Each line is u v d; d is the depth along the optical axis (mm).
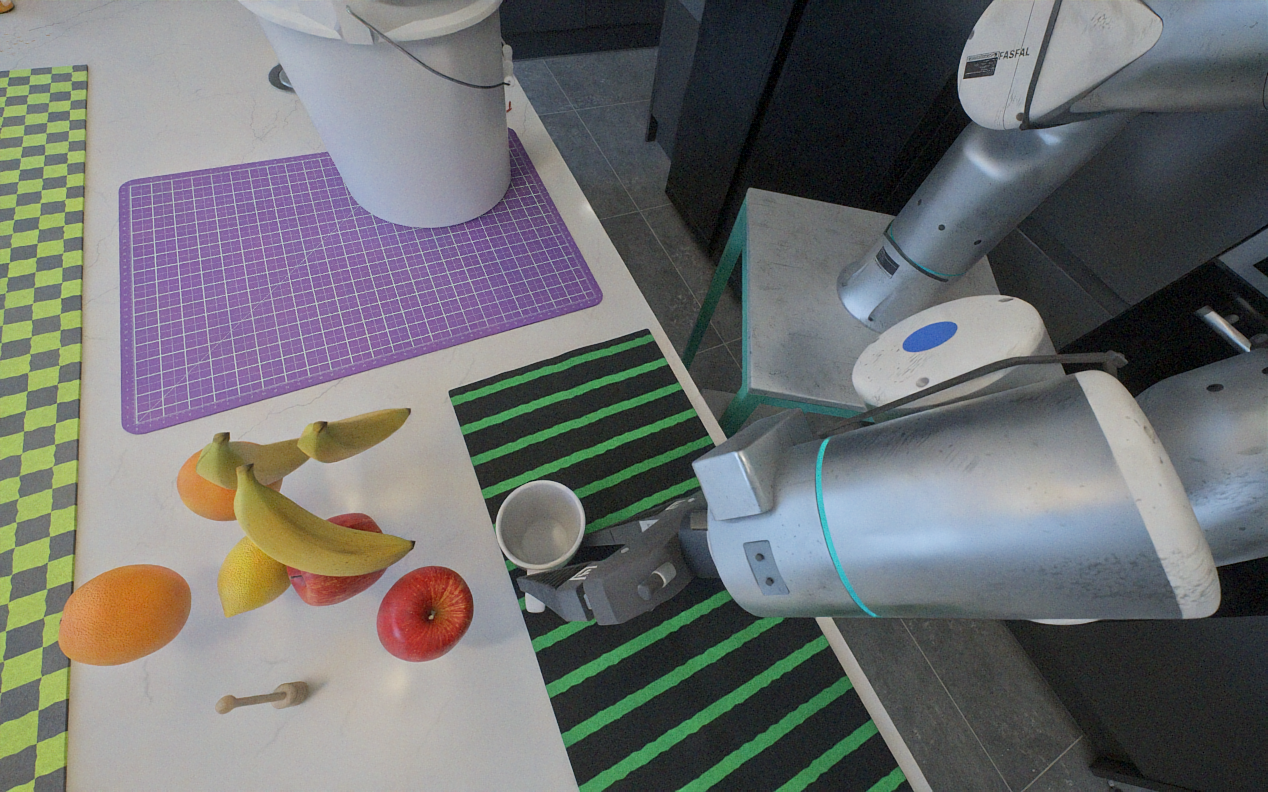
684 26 1853
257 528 323
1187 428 251
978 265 837
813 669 507
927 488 196
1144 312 907
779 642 515
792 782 454
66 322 577
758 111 1503
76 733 406
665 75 2076
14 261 606
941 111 1036
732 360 1832
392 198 675
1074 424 171
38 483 490
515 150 846
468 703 454
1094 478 161
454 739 440
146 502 498
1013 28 406
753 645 509
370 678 453
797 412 304
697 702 476
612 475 579
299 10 469
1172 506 149
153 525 489
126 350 571
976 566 185
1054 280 1022
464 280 692
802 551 231
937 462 198
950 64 944
